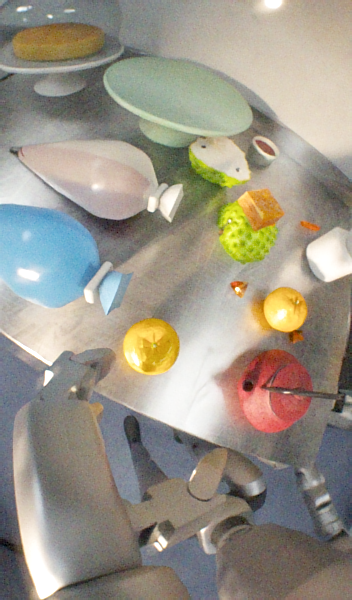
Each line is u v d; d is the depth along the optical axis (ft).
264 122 1.571
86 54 0.974
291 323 0.989
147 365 0.772
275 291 1.067
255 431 0.955
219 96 1.151
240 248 1.134
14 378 3.067
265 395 0.834
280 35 0.957
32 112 1.143
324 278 1.290
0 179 0.962
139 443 2.933
